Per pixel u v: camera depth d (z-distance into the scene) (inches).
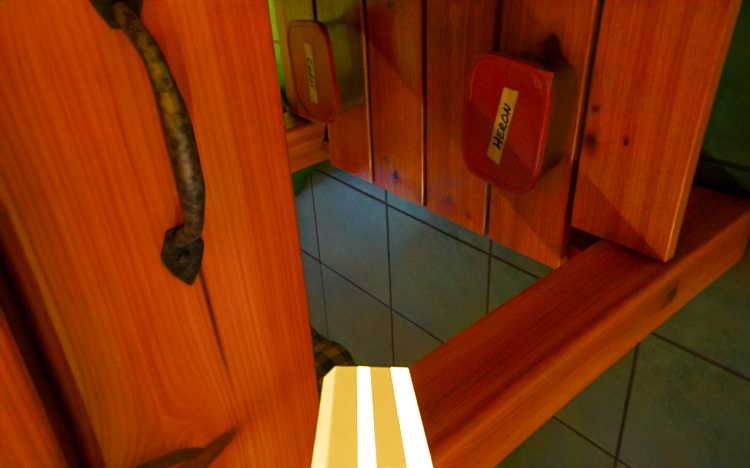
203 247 11.25
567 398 26.26
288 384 14.17
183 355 11.93
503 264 49.13
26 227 9.27
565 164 30.89
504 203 34.95
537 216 33.47
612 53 27.10
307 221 71.63
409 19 35.49
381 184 43.29
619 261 29.21
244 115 10.91
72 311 10.18
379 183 43.43
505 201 34.84
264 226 12.07
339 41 41.11
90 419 11.14
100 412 11.21
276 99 11.22
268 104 11.15
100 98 9.28
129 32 8.75
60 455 9.47
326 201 66.65
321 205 67.78
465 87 34.06
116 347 10.94
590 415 48.08
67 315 10.15
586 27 27.57
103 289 10.38
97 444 11.42
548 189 32.24
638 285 27.59
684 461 43.12
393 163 41.38
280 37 46.35
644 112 26.96
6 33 8.30
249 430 13.87
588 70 28.47
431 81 35.89
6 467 8.88
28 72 8.60
